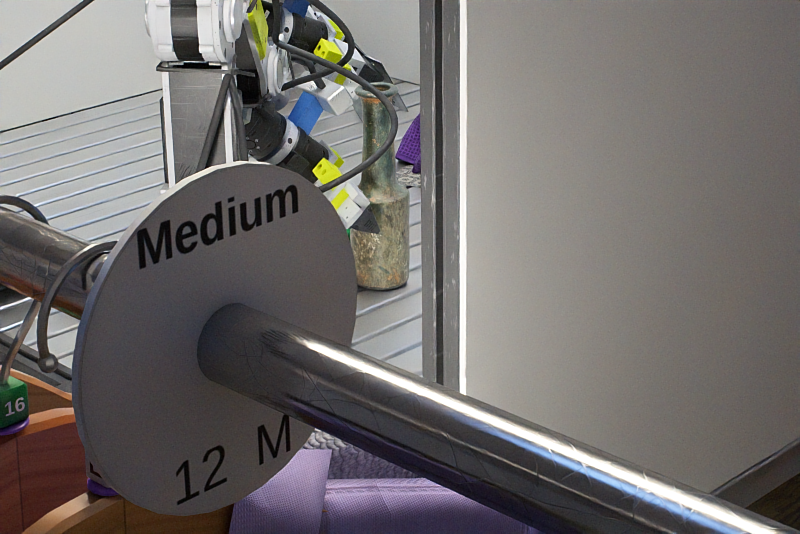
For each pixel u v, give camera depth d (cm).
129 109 270.9
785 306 159.7
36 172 243.3
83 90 269.5
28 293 56.8
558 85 126.9
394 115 173.2
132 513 58.2
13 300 201.7
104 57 270.7
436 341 129.6
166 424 50.6
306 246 53.0
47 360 54.3
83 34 266.7
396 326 194.6
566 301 134.8
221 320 50.5
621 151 134.8
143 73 277.0
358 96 202.7
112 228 222.8
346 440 47.4
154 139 256.3
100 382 48.3
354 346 188.9
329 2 290.5
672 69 136.7
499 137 123.7
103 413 48.7
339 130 259.2
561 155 129.4
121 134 258.7
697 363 151.3
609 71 130.9
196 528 60.8
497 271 127.6
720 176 145.9
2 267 57.1
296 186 52.0
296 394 48.0
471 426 44.2
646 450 149.1
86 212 228.3
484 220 125.0
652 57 134.4
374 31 284.6
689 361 150.2
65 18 189.7
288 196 51.8
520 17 121.8
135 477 50.2
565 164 130.1
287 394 48.2
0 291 204.2
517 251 128.7
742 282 153.1
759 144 149.0
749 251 152.5
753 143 148.2
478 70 120.1
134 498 50.4
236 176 50.1
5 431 61.3
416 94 275.9
